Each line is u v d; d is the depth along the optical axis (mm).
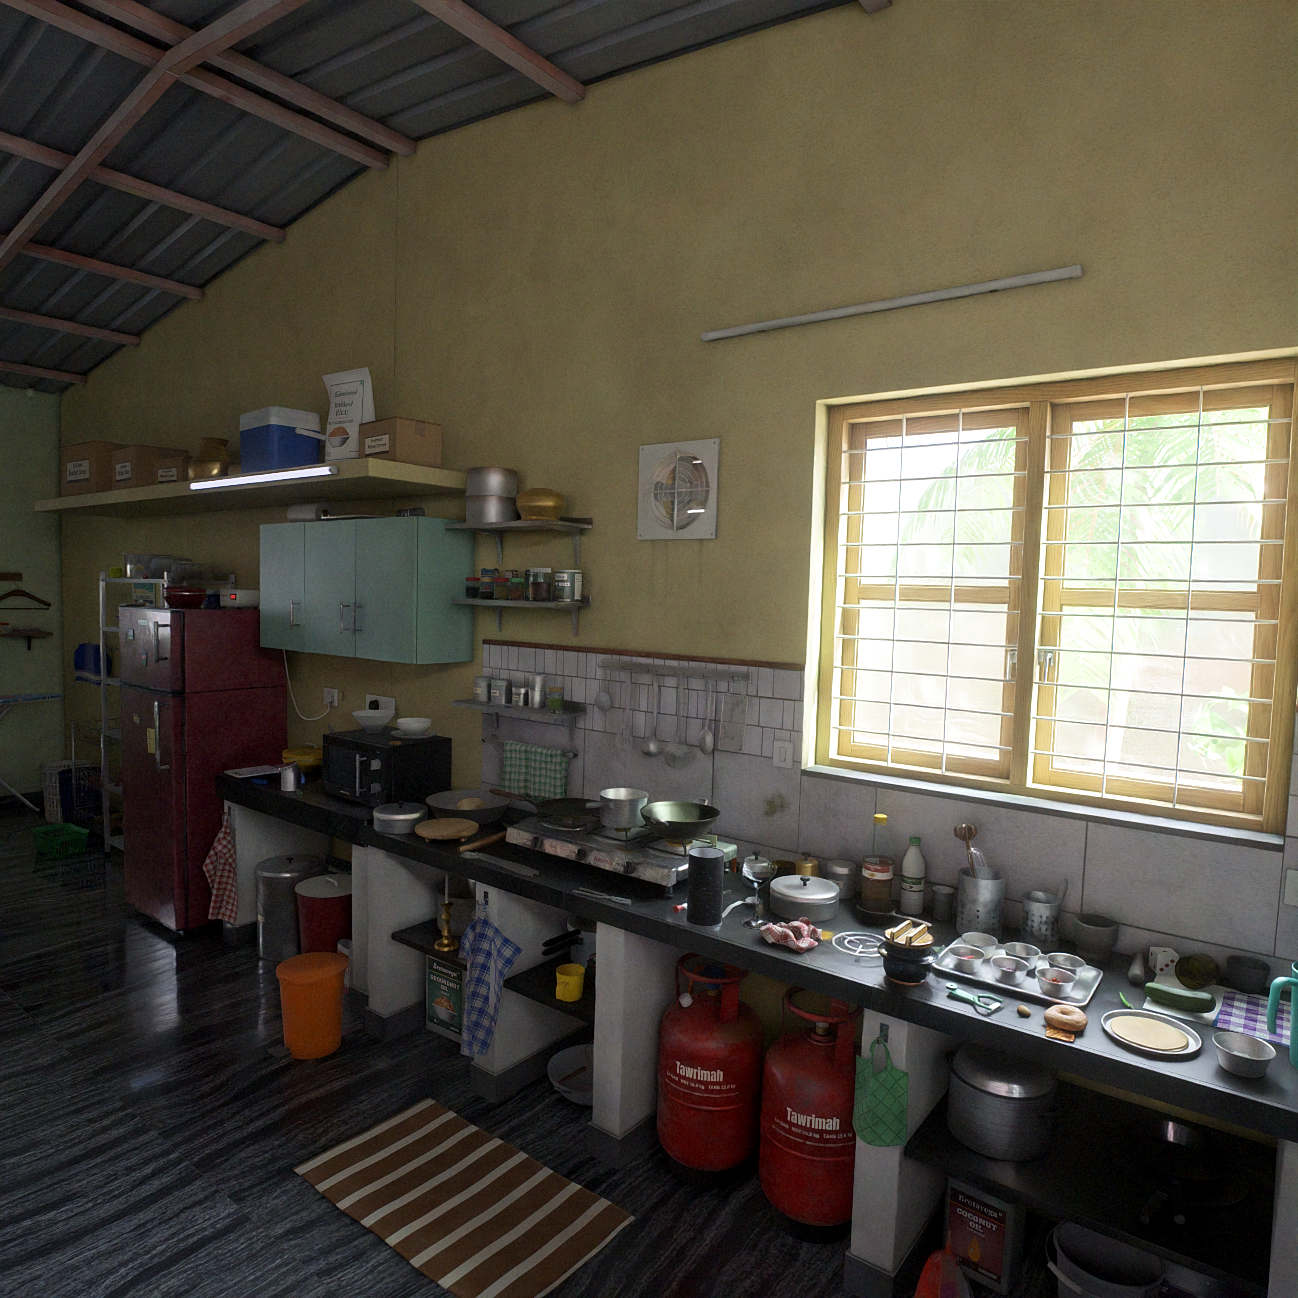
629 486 3239
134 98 3333
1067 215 2300
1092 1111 2244
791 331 2811
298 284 4521
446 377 3837
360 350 4213
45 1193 2399
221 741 4299
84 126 3602
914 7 2521
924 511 2674
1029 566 2489
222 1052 3189
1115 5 2204
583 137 3309
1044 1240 2342
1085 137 2264
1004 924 2469
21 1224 2274
